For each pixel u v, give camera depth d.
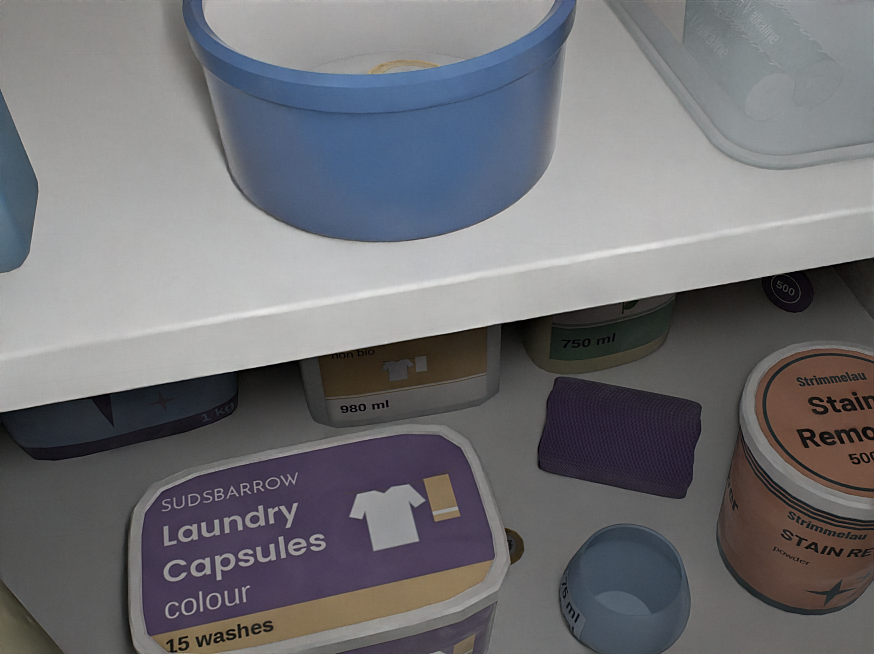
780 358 0.457
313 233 0.217
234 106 0.202
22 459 0.574
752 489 0.444
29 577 0.516
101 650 0.485
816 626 0.482
